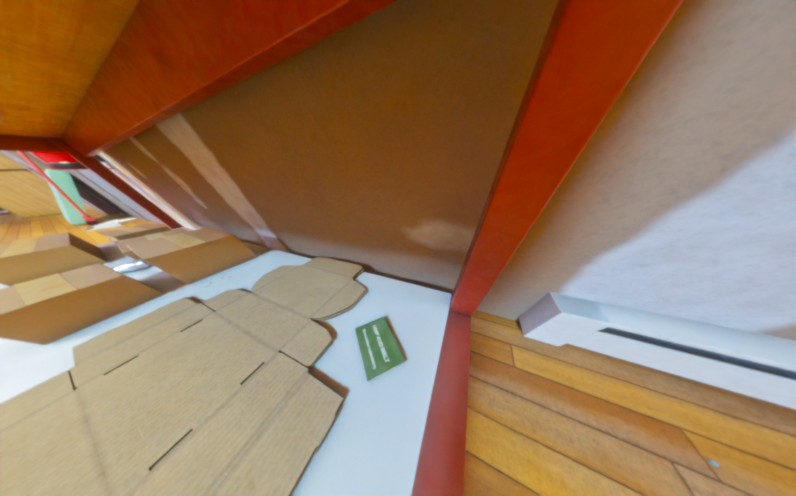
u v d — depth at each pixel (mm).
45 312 293
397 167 271
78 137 575
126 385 226
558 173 126
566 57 91
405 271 481
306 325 303
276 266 524
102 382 231
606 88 93
